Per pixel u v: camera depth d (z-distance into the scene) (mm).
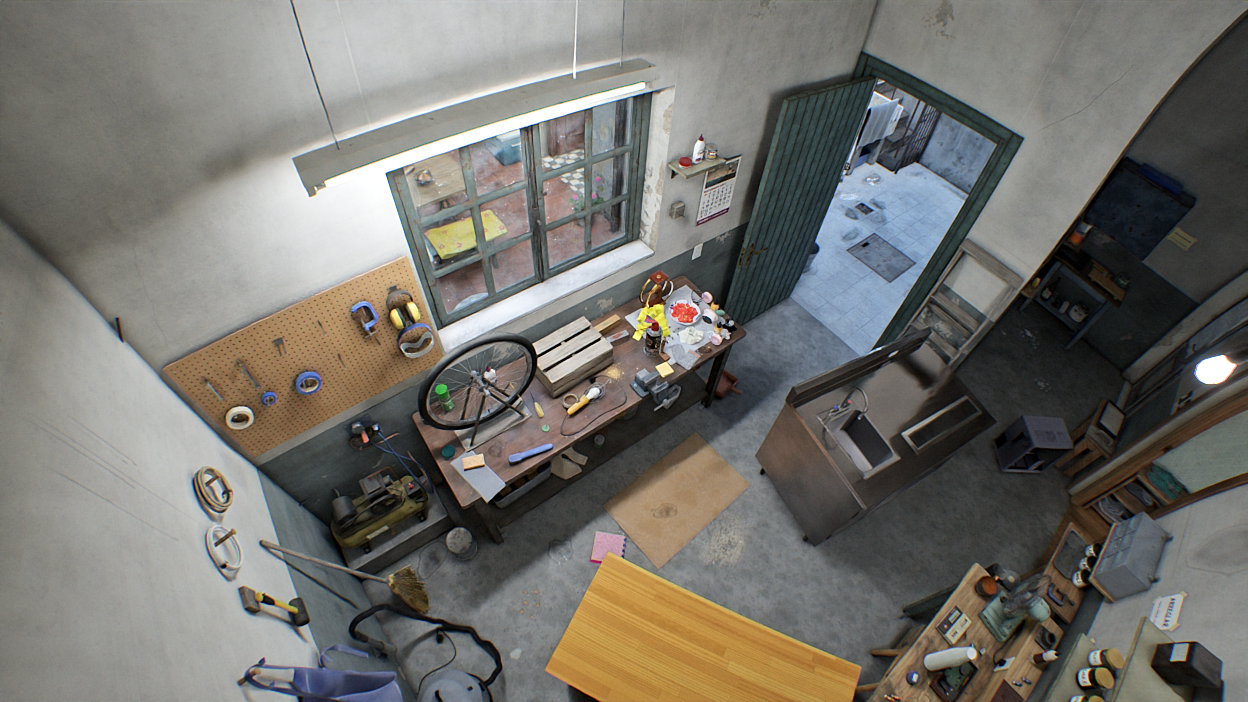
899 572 3096
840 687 1914
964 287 3186
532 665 2685
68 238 1130
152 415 1416
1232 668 1191
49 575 721
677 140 2560
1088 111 2070
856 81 2937
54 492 822
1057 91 2157
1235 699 1133
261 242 1576
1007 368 4279
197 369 1671
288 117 1376
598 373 2944
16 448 778
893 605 2956
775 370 4127
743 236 3688
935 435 2750
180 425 1600
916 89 2825
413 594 2768
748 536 3241
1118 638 1631
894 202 5874
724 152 2870
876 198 5893
